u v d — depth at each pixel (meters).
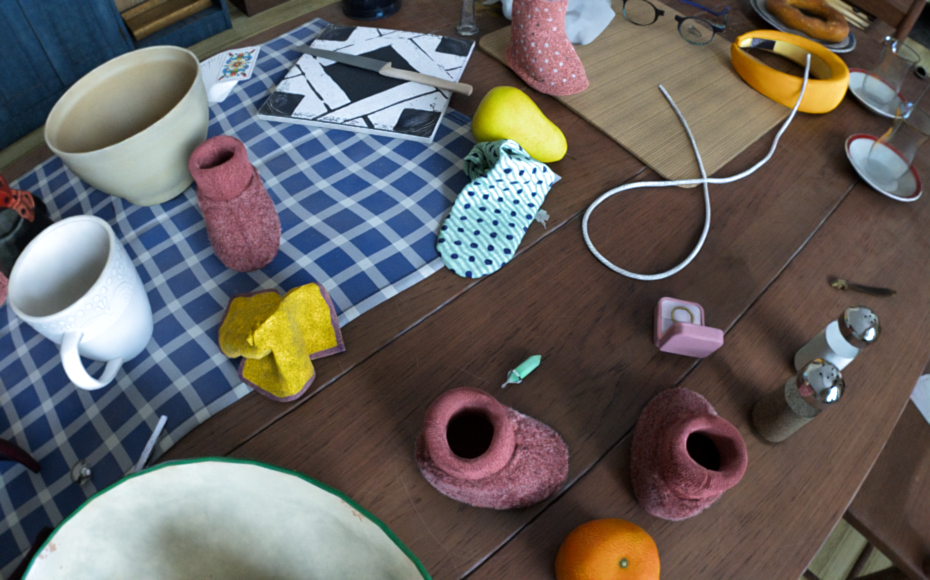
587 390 0.394
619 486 0.355
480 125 0.482
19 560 0.301
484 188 0.477
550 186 0.492
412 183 0.501
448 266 0.448
